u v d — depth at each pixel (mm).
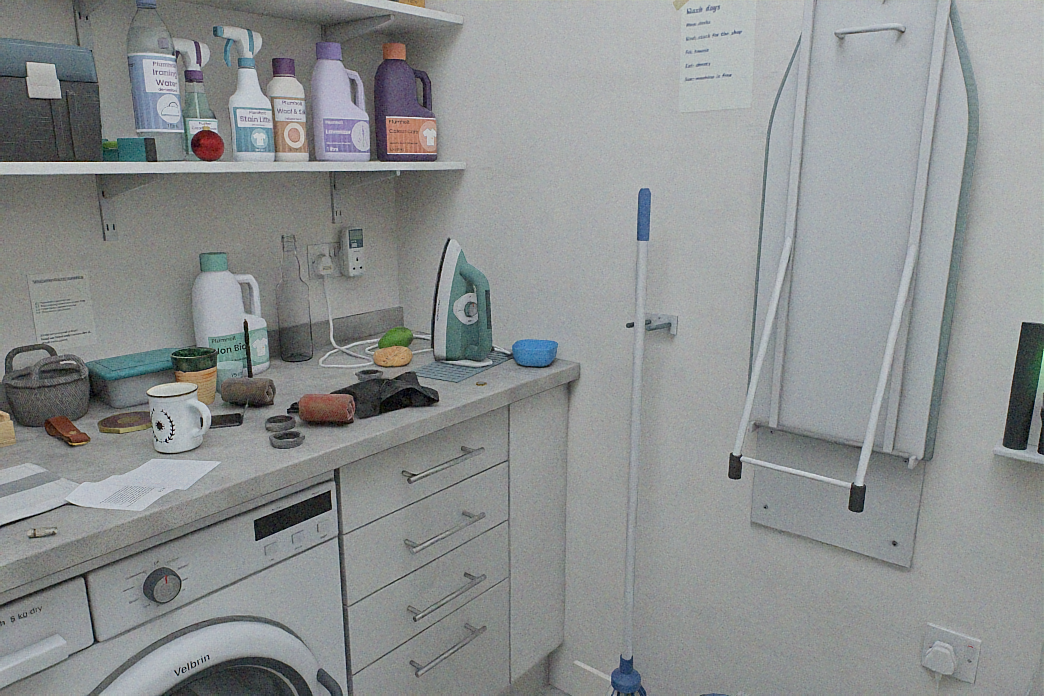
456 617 1610
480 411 1507
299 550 1257
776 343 1388
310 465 1204
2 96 1133
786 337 1386
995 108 1167
